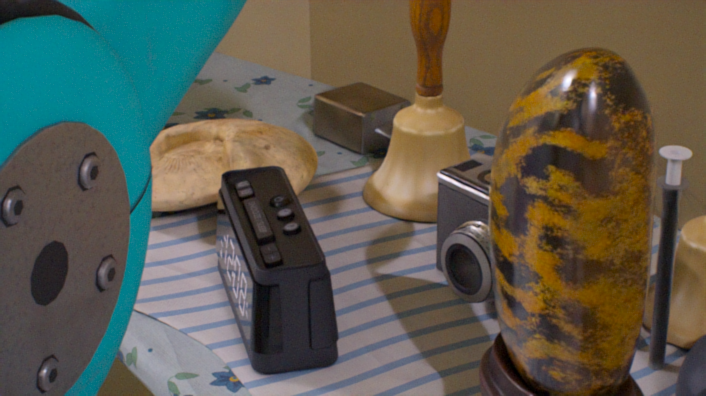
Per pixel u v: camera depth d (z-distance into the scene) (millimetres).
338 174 1115
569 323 732
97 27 319
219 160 1043
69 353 311
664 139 1164
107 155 309
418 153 1049
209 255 1017
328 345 887
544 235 720
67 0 314
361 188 1096
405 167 1055
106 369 331
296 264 874
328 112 1154
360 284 981
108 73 308
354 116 1135
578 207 706
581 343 737
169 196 1025
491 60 1317
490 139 1165
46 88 288
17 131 282
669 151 840
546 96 708
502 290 767
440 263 984
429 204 1050
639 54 1164
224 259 959
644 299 740
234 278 927
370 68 1476
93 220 309
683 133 1145
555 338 738
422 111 1052
